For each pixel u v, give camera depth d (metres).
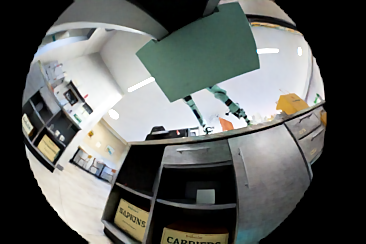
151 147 0.678
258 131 0.381
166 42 0.277
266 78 1.497
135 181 0.680
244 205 0.173
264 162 0.255
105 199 0.866
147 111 3.001
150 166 0.947
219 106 2.415
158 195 0.378
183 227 0.261
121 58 1.841
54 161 0.478
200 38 0.248
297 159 0.134
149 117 3.189
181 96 0.437
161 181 0.444
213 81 0.356
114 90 2.275
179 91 0.420
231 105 0.521
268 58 1.158
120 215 0.326
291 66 0.901
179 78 0.376
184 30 0.236
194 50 0.284
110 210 0.334
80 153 2.338
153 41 0.278
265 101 1.918
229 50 0.252
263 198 0.147
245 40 0.204
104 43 1.491
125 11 0.059
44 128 0.392
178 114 2.876
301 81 0.903
